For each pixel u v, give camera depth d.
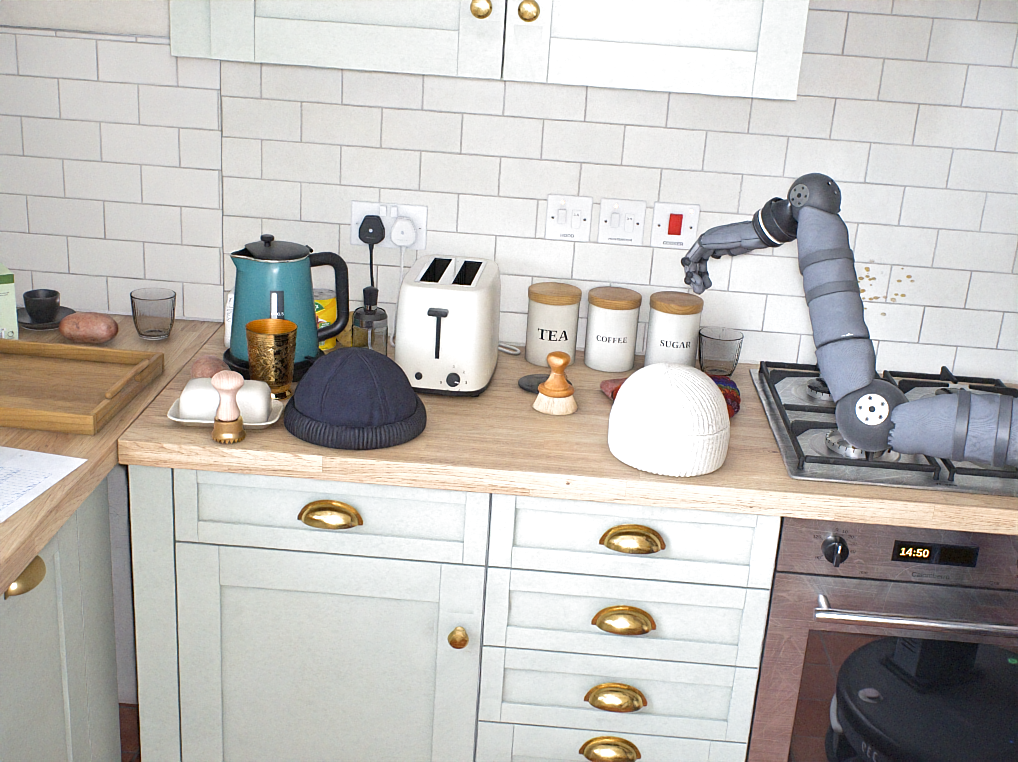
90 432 1.921
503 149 2.349
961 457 1.600
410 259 2.429
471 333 2.131
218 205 2.413
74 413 1.916
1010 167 2.312
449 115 2.333
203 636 2.069
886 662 2.407
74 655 1.916
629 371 2.367
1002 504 1.898
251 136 2.365
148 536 2.012
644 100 2.306
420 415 2.010
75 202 2.425
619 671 2.051
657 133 2.324
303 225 2.417
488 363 2.195
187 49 2.018
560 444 2.009
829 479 1.932
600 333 2.334
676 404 1.896
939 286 2.393
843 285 1.668
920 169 2.322
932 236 2.362
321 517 1.959
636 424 1.915
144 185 2.407
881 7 2.230
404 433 1.961
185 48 2.017
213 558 2.020
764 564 1.973
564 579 2.000
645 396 1.916
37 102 2.364
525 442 2.008
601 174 2.355
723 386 2.186
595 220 2.385
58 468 1.805
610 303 2.307
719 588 1.991
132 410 2.030
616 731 2.090
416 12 1.970
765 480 1.926
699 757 2.099
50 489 1.741
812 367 2.377
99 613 2.014
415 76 2.312
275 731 2.134
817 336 1.676
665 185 2.356
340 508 1.967
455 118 2.334
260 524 2.004
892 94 2.279
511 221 2.394
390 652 2.071
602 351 2.343
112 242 2.448
